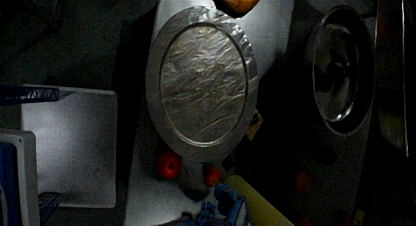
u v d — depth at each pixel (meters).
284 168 0.773
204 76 0.498
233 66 0.518
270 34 0.711
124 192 1.431
